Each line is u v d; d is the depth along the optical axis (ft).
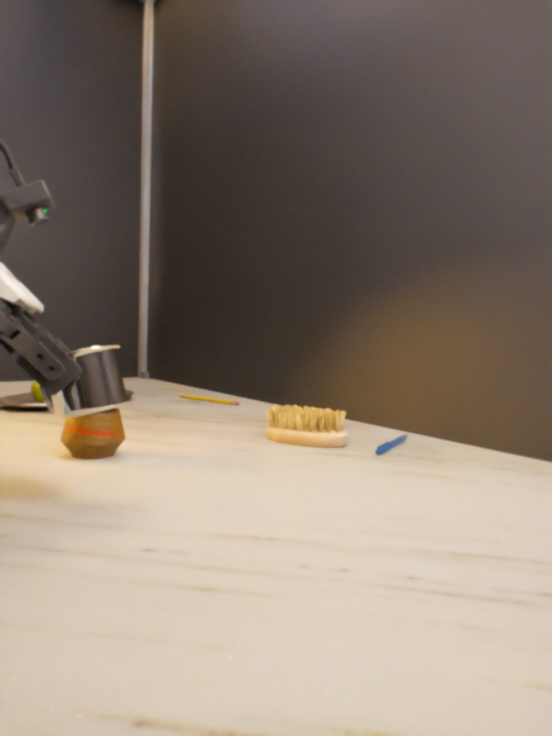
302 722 0.735
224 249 4.123
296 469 2.037
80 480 1.800
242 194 3.935
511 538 1.425
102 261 4.856
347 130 3.142
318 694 0.793
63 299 4.659
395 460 2.233
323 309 3.318
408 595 1.099
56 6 4.442
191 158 4.467
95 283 4.830
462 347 2.600
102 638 0.912
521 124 2.363
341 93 3.173
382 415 2.981
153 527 1.412
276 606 1.037
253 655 0.880
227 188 4.079
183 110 4.551
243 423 2.946
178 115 4.616
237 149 3.972
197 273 4.426
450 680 0.835
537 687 0.826
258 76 3.768
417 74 2.768
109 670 0.830
